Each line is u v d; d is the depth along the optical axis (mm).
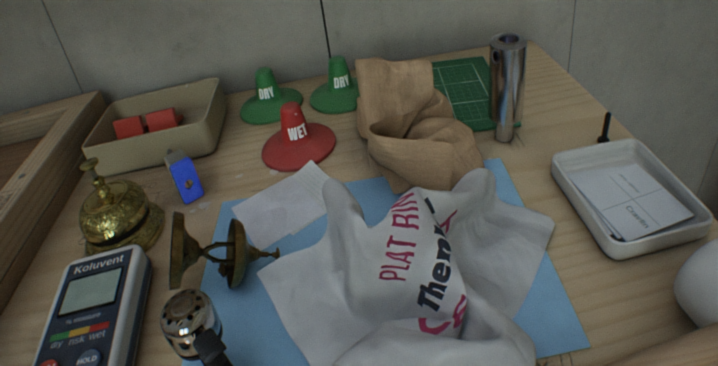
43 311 368
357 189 439
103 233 389
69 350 293
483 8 640
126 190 411
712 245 253
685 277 260
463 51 654
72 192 514
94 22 584
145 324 345
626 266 320
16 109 637
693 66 730
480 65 604
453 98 544
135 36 604
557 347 280
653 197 358
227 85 663
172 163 447
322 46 648
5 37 576
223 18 608
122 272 349
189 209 454
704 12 674
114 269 353
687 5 664
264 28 623
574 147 441
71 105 583
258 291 357
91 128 577
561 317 297
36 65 604
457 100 539
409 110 454
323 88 600
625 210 352
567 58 698
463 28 654
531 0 640
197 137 509
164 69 636
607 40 687
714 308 239
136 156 513
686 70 733
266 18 615
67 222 468
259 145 530
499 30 661
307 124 500
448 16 642
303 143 494
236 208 442
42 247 440
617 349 271
